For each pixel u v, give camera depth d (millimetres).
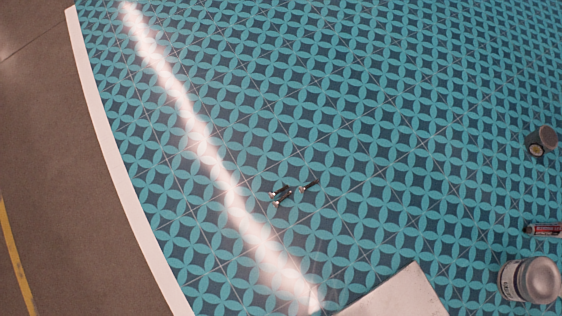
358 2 676
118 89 597
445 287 466
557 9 709
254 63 615
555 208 507
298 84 598
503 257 479
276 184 531
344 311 447
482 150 552
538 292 383
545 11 703
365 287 471
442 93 595
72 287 1213
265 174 537
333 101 586
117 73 610
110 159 548
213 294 468
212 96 589
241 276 479
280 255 491
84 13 677
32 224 1309
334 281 476
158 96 590
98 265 1257
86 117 1513
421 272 466
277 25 649
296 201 521
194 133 563
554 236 475
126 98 589
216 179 534
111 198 1367
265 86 597
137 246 1294
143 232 503
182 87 596
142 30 649
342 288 471
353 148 554
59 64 1639
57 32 1732
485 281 466
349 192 526
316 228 506
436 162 544
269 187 530
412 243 495
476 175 535
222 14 661
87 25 662
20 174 1399
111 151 554
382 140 559
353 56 622
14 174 1398
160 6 674
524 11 696
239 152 551
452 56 629
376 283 473
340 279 477
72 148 1452
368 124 570
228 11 664
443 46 637
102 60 623
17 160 1426
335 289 471
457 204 516
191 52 625
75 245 1284
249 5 670
